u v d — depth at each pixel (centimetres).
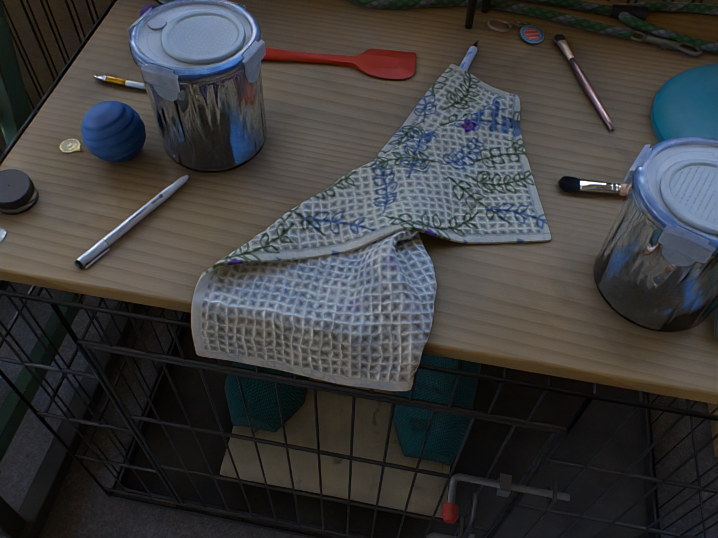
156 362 127.8
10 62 92.1
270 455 108.3
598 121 73.0
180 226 62.7
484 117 70.6
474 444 118.6
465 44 80.6
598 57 79.8
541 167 68.6
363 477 106.7
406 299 55.6
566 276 60.5
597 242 62.9
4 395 123.0
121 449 117.6
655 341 56.7
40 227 62.1
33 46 118.4
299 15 83.2
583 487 114.6
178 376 124.8
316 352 57.2
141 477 113.5
